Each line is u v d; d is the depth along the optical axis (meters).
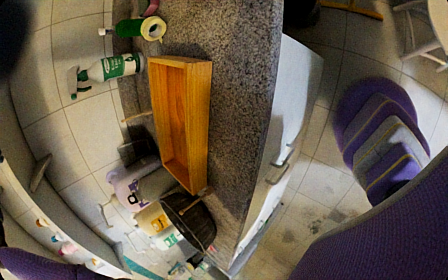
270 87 0.190
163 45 0.296
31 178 0.200
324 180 1.042
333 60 0.705
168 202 0.453
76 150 0.408
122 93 0.479
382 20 0.358
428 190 0.059
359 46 0.553
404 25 0.263
